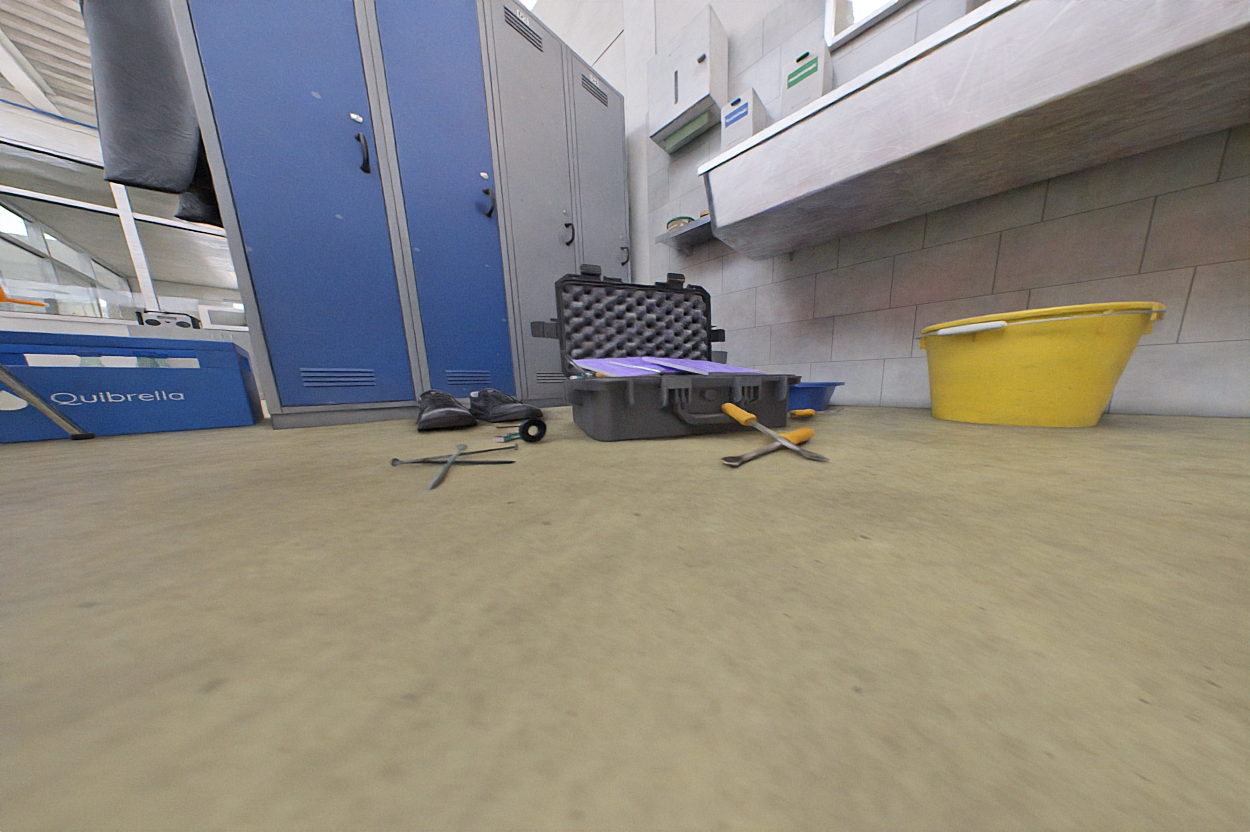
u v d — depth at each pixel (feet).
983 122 1.603
